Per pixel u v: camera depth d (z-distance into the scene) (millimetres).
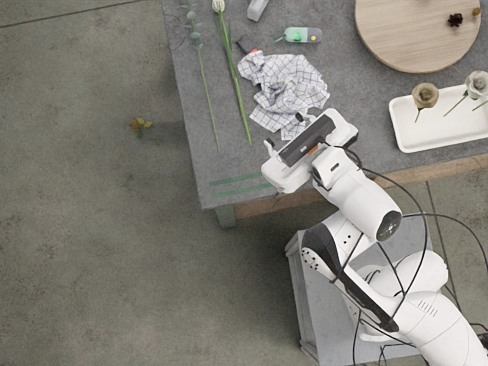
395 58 1863
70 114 2826
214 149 1878
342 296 1995
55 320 2691
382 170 1866
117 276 2717
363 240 1336
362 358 1966
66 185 2778
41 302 2703
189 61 1920
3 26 2890
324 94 1870
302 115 1419
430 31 1875
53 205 2765
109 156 2797
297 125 1884
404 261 1656
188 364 2661
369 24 1880
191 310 2694
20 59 2866
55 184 2779
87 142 2807
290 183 1353
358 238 1320
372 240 1335
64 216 2758
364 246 1347
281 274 2715
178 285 2710
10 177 2785
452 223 2744
